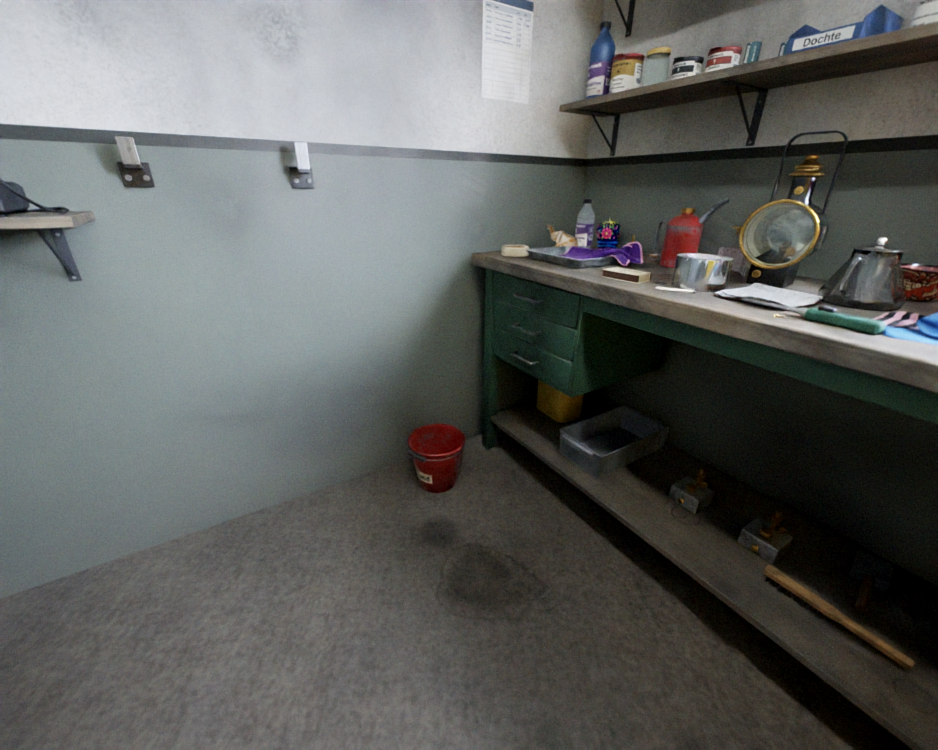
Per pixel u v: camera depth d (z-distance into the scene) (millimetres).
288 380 1424
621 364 1429
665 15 1385
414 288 1557
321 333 1428
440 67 1332
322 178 1263
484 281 1716
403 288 1533
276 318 1333
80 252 1033
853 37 869
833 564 1115
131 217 1061
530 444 1628
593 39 1593
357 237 1380
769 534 1124
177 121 1044
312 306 1380
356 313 1470
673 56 1391
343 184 1300
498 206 1627
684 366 1592
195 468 1362
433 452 1745
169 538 1396
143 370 1190
